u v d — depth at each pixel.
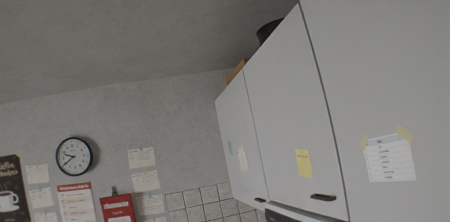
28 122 1.448
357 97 0.505
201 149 1.653
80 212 1.426
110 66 1.323
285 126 0.829
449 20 0.287
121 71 1.428
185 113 1.673
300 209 0.825
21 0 0.642
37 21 0.771
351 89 0.519
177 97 1.681
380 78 0.438
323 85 0.611
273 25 0.973
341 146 0.575
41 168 1.419
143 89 1.645
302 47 0.669
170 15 0.978
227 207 1.621
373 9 0.422
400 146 0.410
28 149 1.420
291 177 0.836
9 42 0.826
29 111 1.461
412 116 0.380
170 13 0.964
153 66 1.464
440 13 0.298
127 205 1.463
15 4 0.647
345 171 0.570
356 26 0.473
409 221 0.395
